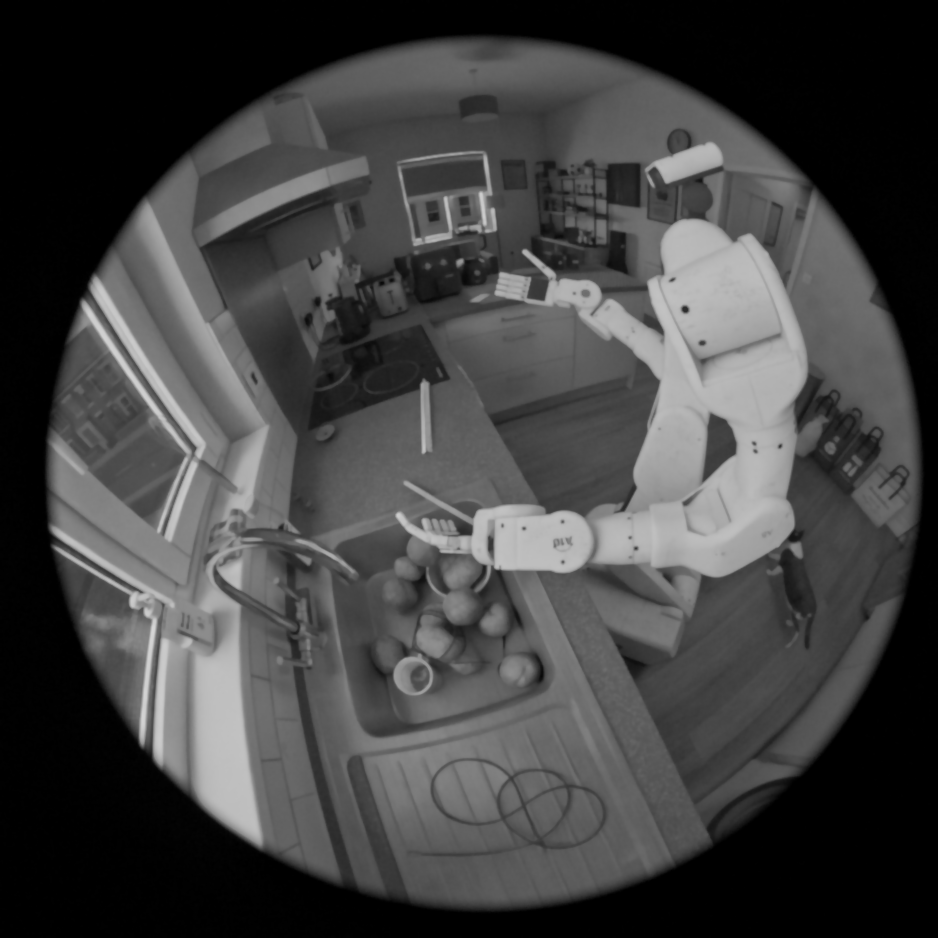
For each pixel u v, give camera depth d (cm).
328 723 39.9
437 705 55.8
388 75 123.4
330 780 32.1
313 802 28.2
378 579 78.1
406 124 246.6
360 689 48.4
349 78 112.4
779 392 20.1
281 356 93.1
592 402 228.9
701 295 21.2
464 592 61.2
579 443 202.9
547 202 381.0
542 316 167.2
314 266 166.4
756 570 125.2
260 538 27.0
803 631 94.1
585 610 51.5
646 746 32.8
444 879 20.8
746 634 105.4
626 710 38.0
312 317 134.0
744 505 29.3
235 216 41.9
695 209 25.8
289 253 93.2
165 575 34.3
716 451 183.7
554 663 46.1
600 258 352.1
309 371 124.2
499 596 72.2
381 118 219.2
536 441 208.3
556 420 219.6
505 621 61.5
